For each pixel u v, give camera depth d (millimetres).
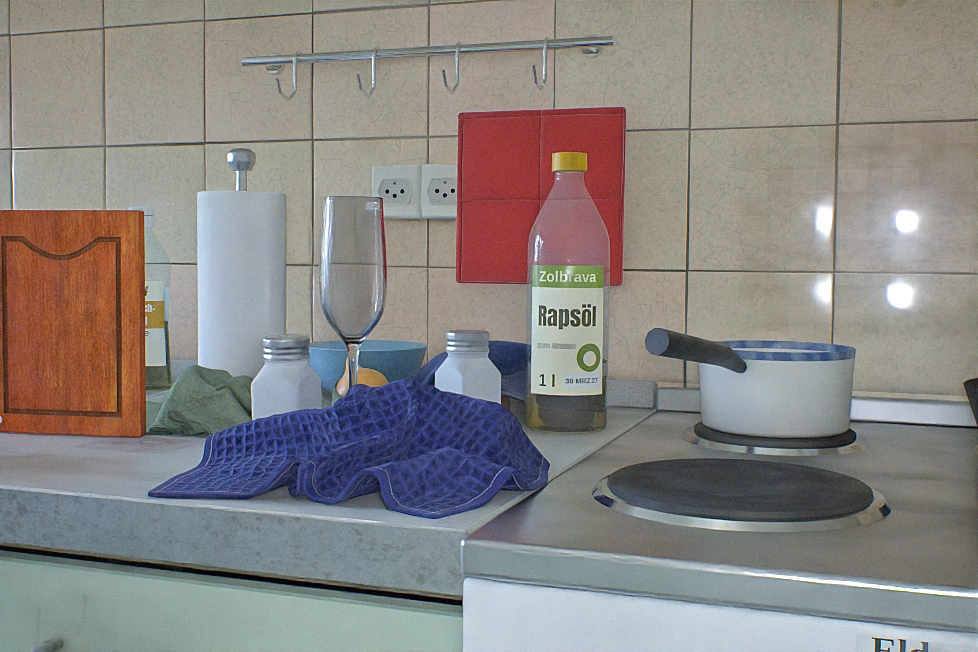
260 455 863
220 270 1253
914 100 1136
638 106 1231
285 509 734
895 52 1140
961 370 1134
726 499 721
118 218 1000
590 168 1196
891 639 587
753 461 862
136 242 999
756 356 970
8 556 828
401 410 835
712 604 622
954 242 1130
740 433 985
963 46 1118
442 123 1309
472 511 733
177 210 1436
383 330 1347
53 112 1494
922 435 1068
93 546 773
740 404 982
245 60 1358
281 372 943
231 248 1249
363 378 1141
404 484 741
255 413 952
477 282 1244
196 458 914
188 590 772
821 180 1170
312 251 1376
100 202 1476
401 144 1328
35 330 1020
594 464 903
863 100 1152
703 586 615
